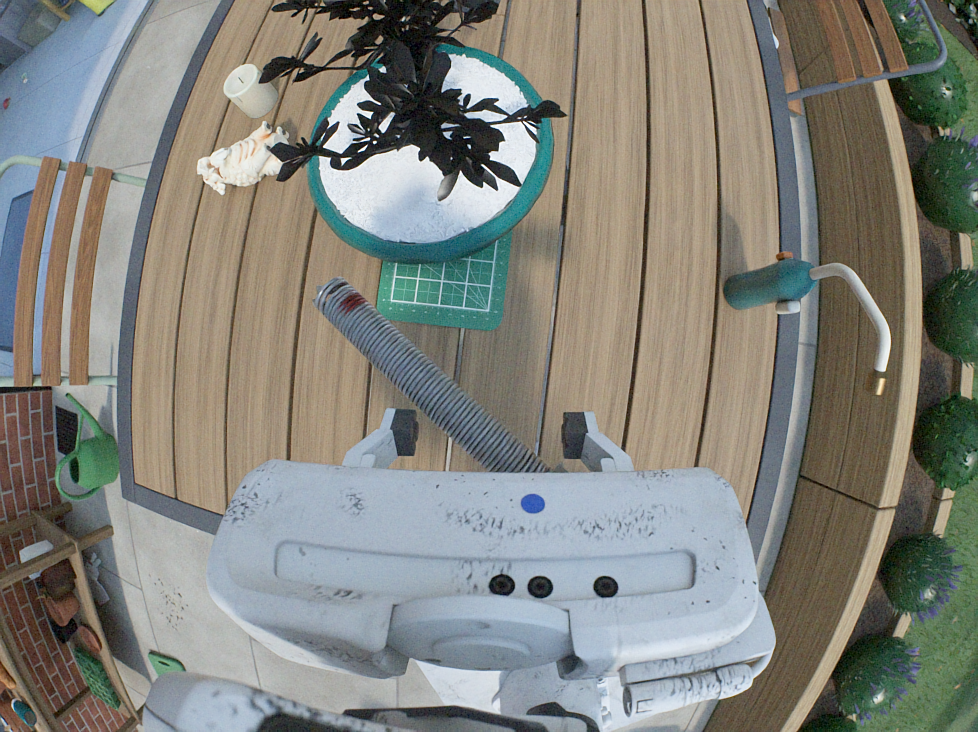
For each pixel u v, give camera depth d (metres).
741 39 0.421
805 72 1.094
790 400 0.429
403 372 0.196
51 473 1.142
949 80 0.543
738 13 0.420
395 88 0.161
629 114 0.424
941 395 0.812
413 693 1.191
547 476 0.155
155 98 1.154
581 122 0.425
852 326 0.990
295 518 0.134
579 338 0.429
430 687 1.190
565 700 0.435
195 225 0.428
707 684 0.094
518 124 0.326
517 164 0.329
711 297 0.427
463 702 0.519
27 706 0.408
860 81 0.488
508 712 0.460
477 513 0.140
